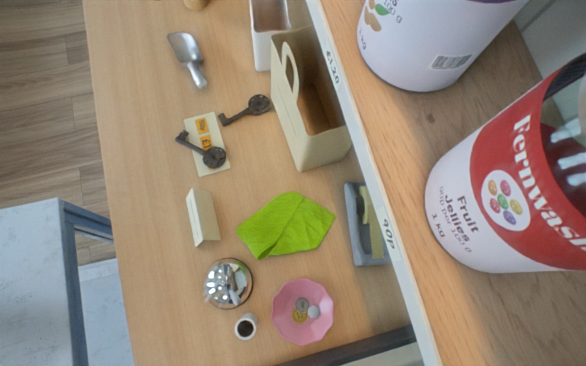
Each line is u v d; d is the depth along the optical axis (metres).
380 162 0.313
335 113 0.664
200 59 0.720
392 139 0.319
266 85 0.730
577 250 0.177
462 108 0.329
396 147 0.317
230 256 0.640
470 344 0.277
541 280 0.292
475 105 0.331
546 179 0.166
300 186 0.678
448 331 0.279
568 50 0.315
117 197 0.660
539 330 0.281
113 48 0.739
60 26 1.802
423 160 0.315
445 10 0.232
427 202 0.293
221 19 0.766
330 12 0.351
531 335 0.280
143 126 0.697
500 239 0.219
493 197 0.207
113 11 0.763
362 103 0.327
